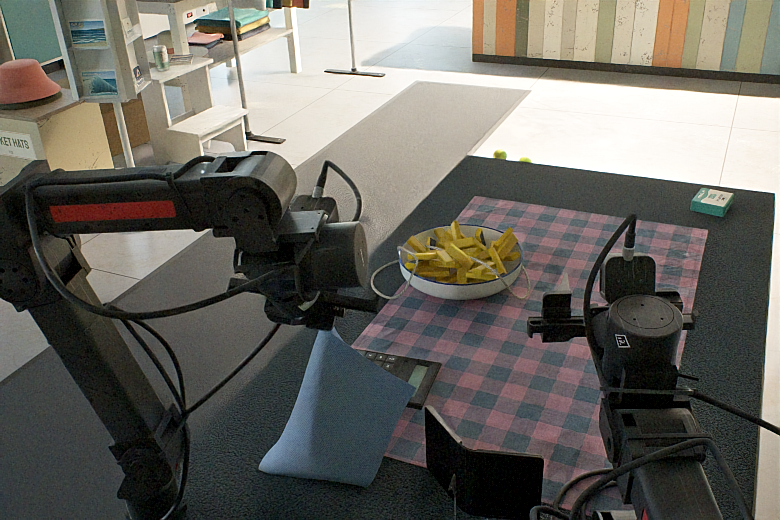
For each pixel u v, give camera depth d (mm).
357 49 5988
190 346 2618
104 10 2982
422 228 1566
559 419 1052
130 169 727
